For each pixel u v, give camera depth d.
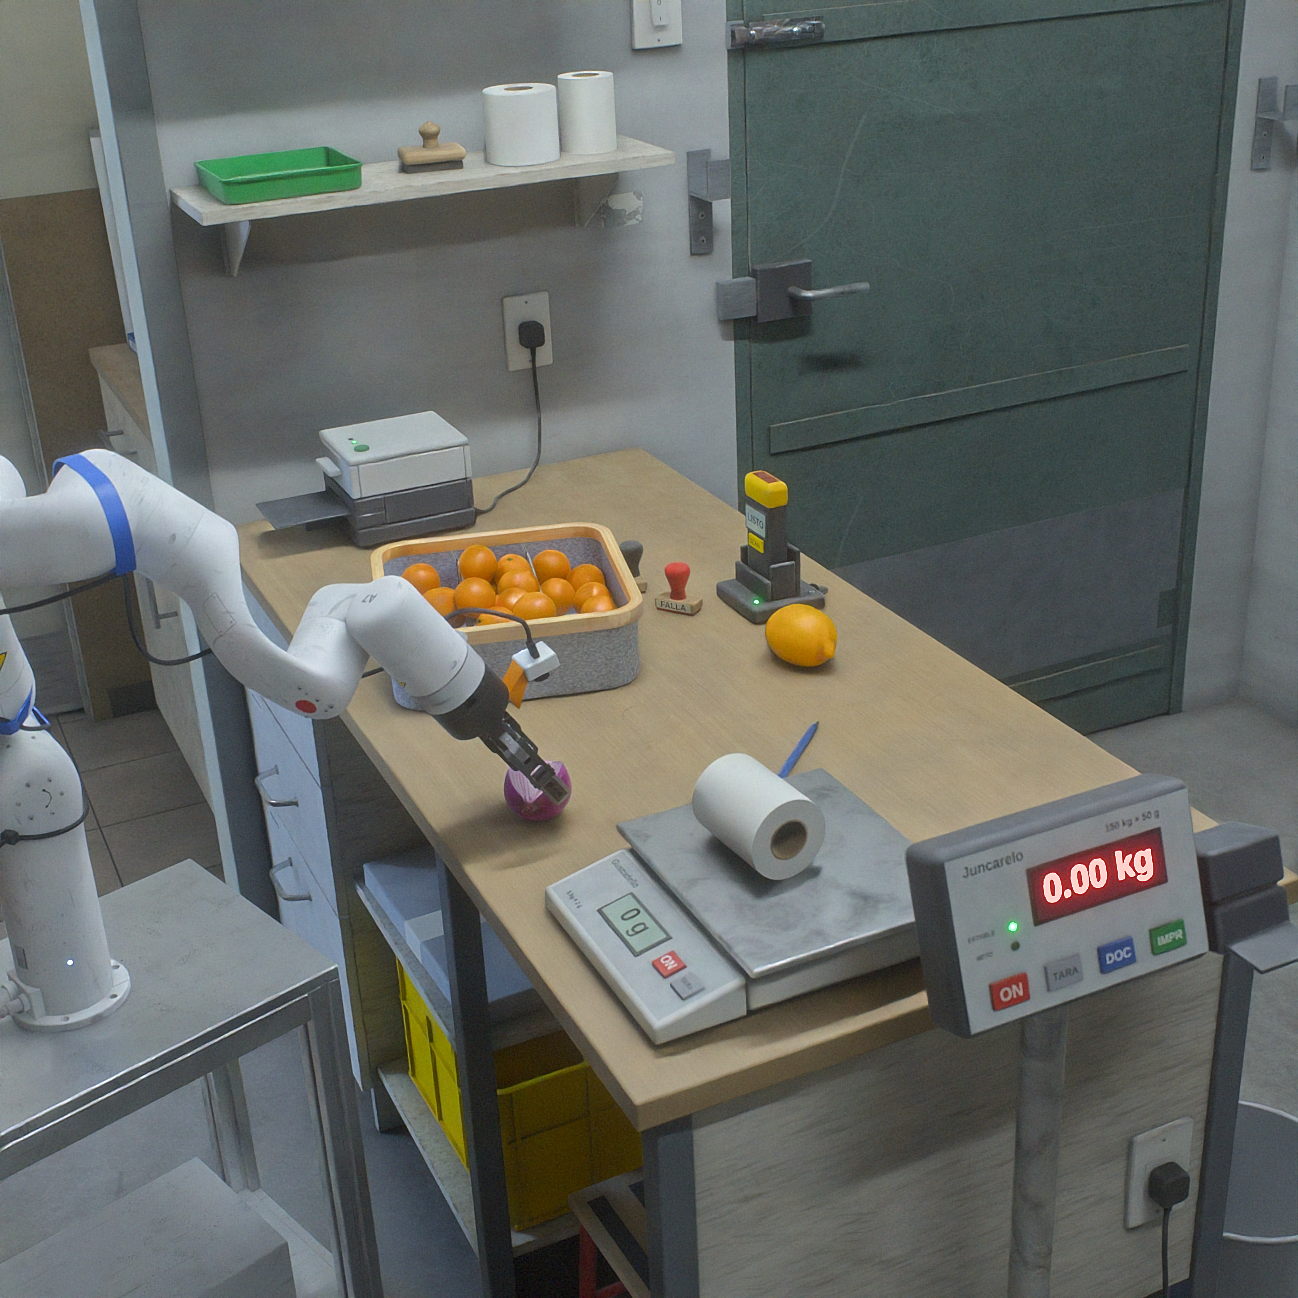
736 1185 1.593
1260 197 3.339
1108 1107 1.775
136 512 1.652
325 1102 2.020
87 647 3.860
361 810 2.452
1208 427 3.493
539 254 2.772
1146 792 1.474
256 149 2.533
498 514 2.708
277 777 2.703
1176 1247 1.910
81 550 1.598
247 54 2.482
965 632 3.423
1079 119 3.110
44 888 1.831
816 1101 1.597
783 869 1.640
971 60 2.976
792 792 1.633
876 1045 1.563
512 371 2.824
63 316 3.590
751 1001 1.551
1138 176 3.207
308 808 2.527
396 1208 2.520
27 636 3.860
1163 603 3.616
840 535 3.216
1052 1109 1.557
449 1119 2.448
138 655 3.916
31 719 1.872
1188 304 3.364
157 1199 2.191
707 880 1.650
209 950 2.009
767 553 2.307
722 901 1.617
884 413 3.153
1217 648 3.727
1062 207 3.162
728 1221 1.605
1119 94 3.126
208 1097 2.296
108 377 3.303
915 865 1.424
